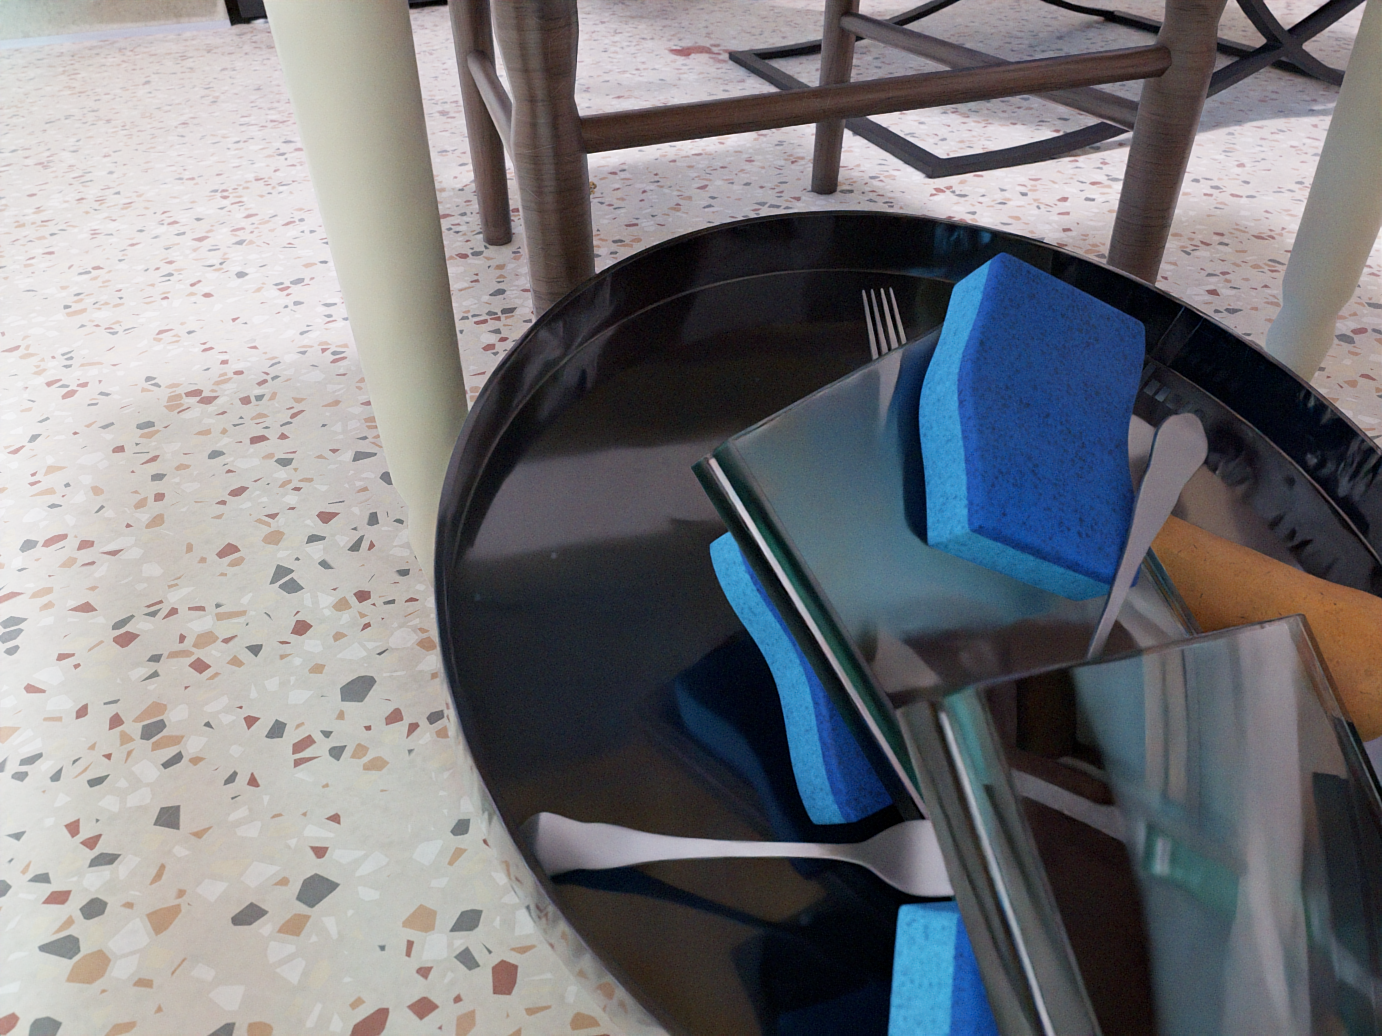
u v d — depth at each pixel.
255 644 0.516
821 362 0.489
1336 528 0.481
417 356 0.456
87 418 0.703
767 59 1.492
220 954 0.381
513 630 0.373
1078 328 0.343
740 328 0.496
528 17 0.465
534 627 0.375
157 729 0.472
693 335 0.487
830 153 0.996
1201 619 0.382
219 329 0.811
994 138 1.160
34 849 0.421
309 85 0.387
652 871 0.327
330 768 0.451
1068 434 0.327
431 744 0.460
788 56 1.496
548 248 0.531
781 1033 0.305
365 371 0.469
